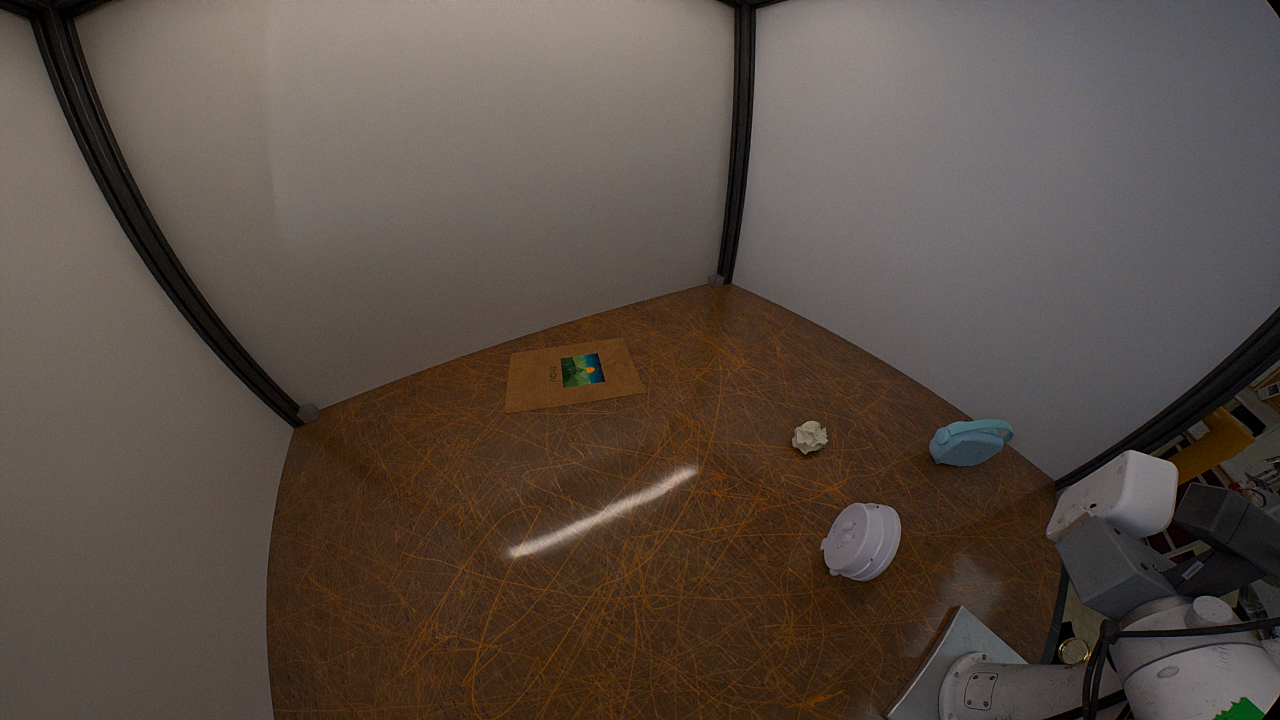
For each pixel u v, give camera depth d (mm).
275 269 304
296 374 421
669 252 787
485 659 181
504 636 209
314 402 476
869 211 476
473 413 506
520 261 591
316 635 143
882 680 119
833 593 231
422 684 137
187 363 193
